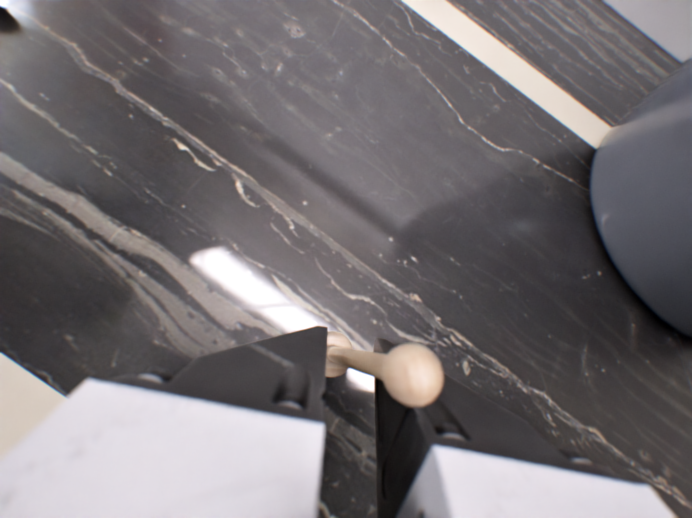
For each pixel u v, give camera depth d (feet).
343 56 0.709
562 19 0.960
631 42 1.018
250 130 0.602
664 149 0.567
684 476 0.620
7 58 0.531
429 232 0.635
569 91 0.870
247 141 0.594
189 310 0.490
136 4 0.619
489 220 0.680
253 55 0.652
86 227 0.488
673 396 0.667
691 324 0.629
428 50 0.781
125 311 0.469
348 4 0.759
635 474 0.595
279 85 0.647
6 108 0.508
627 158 0.646
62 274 0.463
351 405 0.509
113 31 0.591
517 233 0.688
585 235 0.735
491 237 0.668
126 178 0.523
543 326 0.638
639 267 0.645
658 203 0.577
